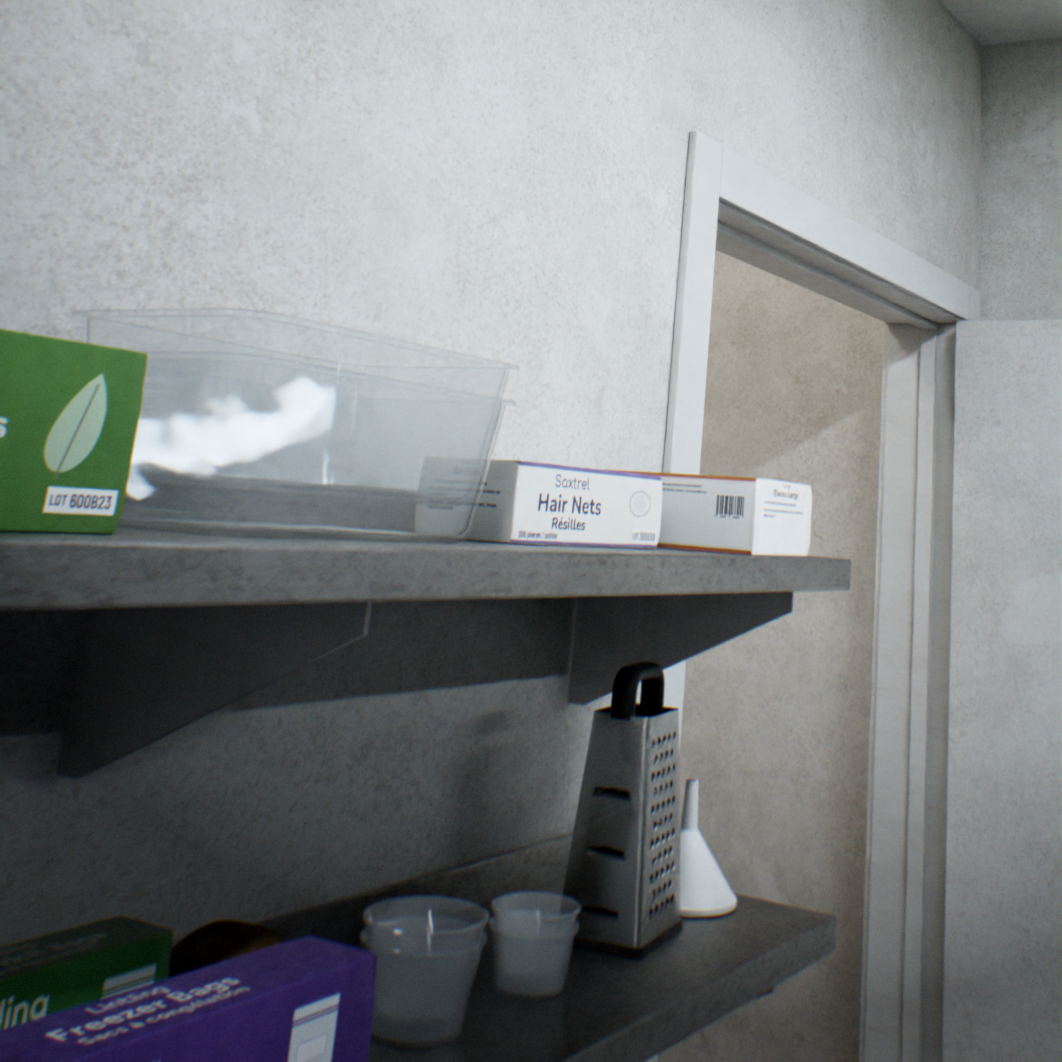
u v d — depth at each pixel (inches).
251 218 41.88
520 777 51.32
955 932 87.55
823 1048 96.83
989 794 88.94
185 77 40.08
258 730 40.59
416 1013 37.41
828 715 103.49
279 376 42.38
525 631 52.27
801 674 105.42
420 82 49.34
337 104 45.53
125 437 27.14
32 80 35.70
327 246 44.62
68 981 29.51
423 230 48.86
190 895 38.05
